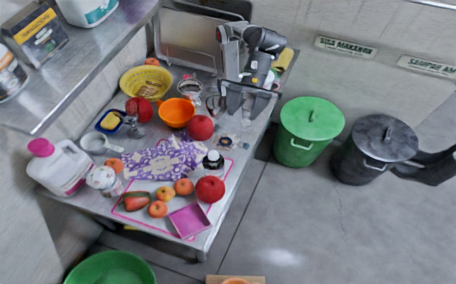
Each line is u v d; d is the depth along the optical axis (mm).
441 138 2231
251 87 833
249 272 1737
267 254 1790
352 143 1710
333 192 1998
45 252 1387
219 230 1858
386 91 1670
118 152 1238
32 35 726
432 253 1807
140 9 915
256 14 1522
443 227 1889
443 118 2325
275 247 1811
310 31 1503
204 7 1282
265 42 783
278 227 1873
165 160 1197
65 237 1492
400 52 1440
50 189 1071
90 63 797
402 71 1526
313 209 1936
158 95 1308
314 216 1913
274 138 2208
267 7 1468
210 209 1121
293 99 1816
